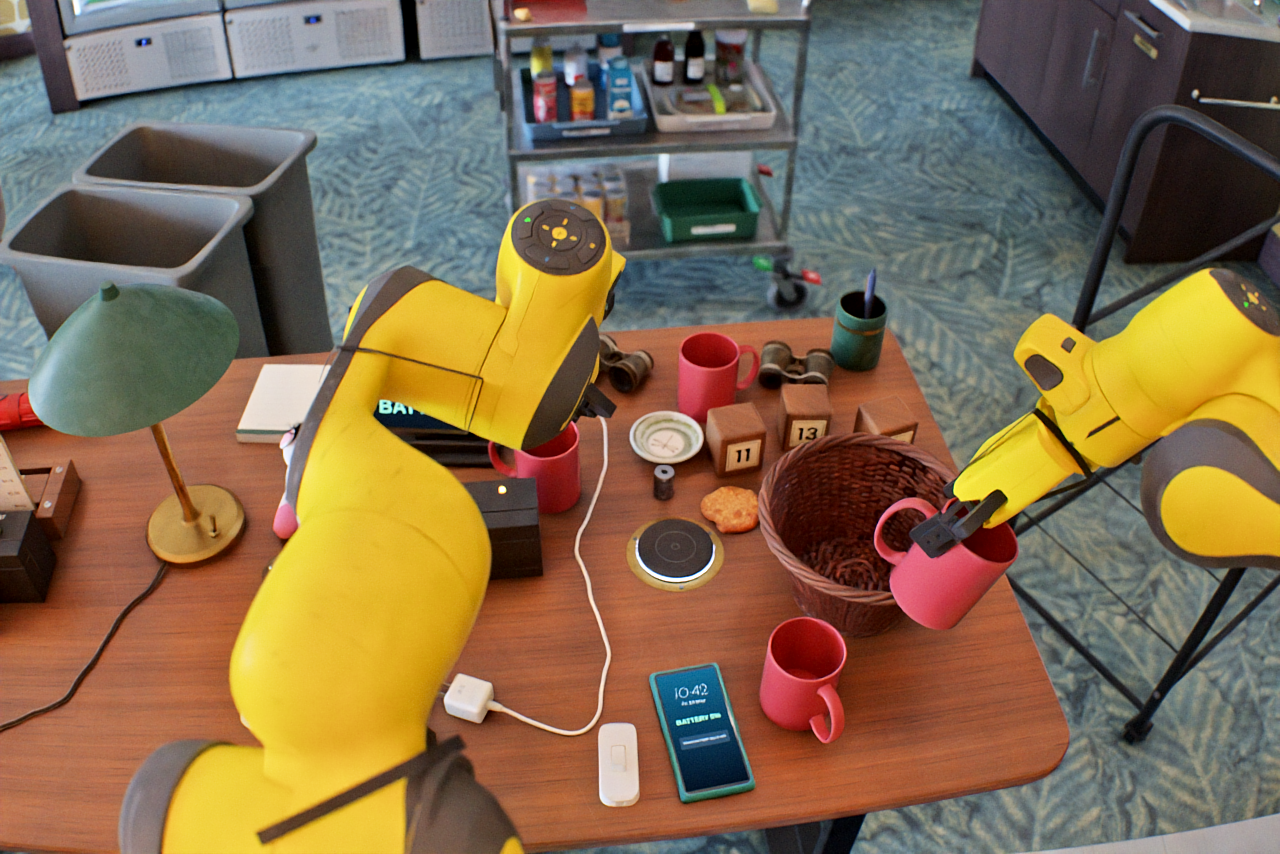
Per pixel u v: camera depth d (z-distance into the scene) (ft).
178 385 3.386
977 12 16.785
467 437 4.553
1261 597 6.668
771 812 3.318
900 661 3.768
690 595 4.004
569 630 3.876
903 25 16.104
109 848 3.096
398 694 1.571
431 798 1.504
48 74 13.535
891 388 4.914
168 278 5.735
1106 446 2.488
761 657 3.789
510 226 2.442
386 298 2.428
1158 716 6.778
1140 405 2.389
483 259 10.896
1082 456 2.640
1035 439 2.608
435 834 1.480
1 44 15.754
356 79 14.342
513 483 4.022
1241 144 4.457
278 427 4.601
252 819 1.493
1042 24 12.291
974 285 10.658
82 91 13.822
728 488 4.375
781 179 12.197
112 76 13.767
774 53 15.022
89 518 4.227
